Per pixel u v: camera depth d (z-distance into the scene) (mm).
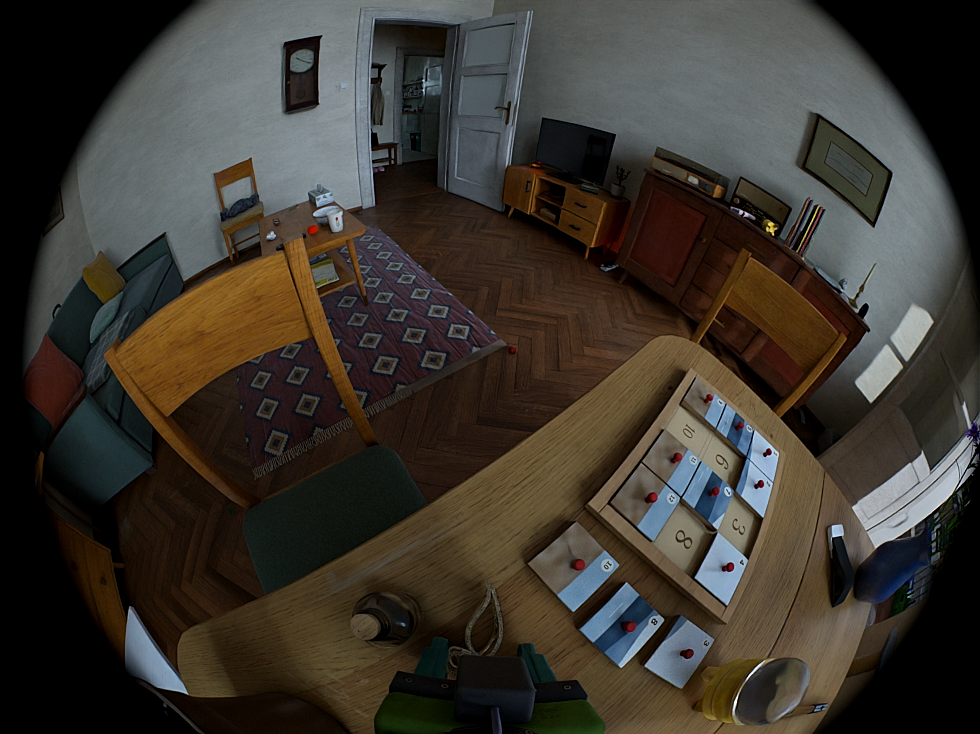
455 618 181
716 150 1238
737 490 258
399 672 90
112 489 406
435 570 207
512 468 278
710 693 97
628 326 1690
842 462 867
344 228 1184
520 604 194
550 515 250
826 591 151
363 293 1470
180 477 716
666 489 259
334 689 112
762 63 561
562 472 280
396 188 3096
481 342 1445
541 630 179
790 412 1393
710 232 1282
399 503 497
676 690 125
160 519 550
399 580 196
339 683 118
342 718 92
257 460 886
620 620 178
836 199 734
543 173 2122
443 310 1574
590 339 1563
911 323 493
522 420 1189
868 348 867
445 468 1018
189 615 361
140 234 936
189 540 571
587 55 1393
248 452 899
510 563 218
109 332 567
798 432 1285
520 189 2245
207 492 732
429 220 2410
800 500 256
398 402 1173
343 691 114
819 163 704
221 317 279
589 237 1986
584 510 255
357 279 1399
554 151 1993
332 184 2188
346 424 1070
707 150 1286
